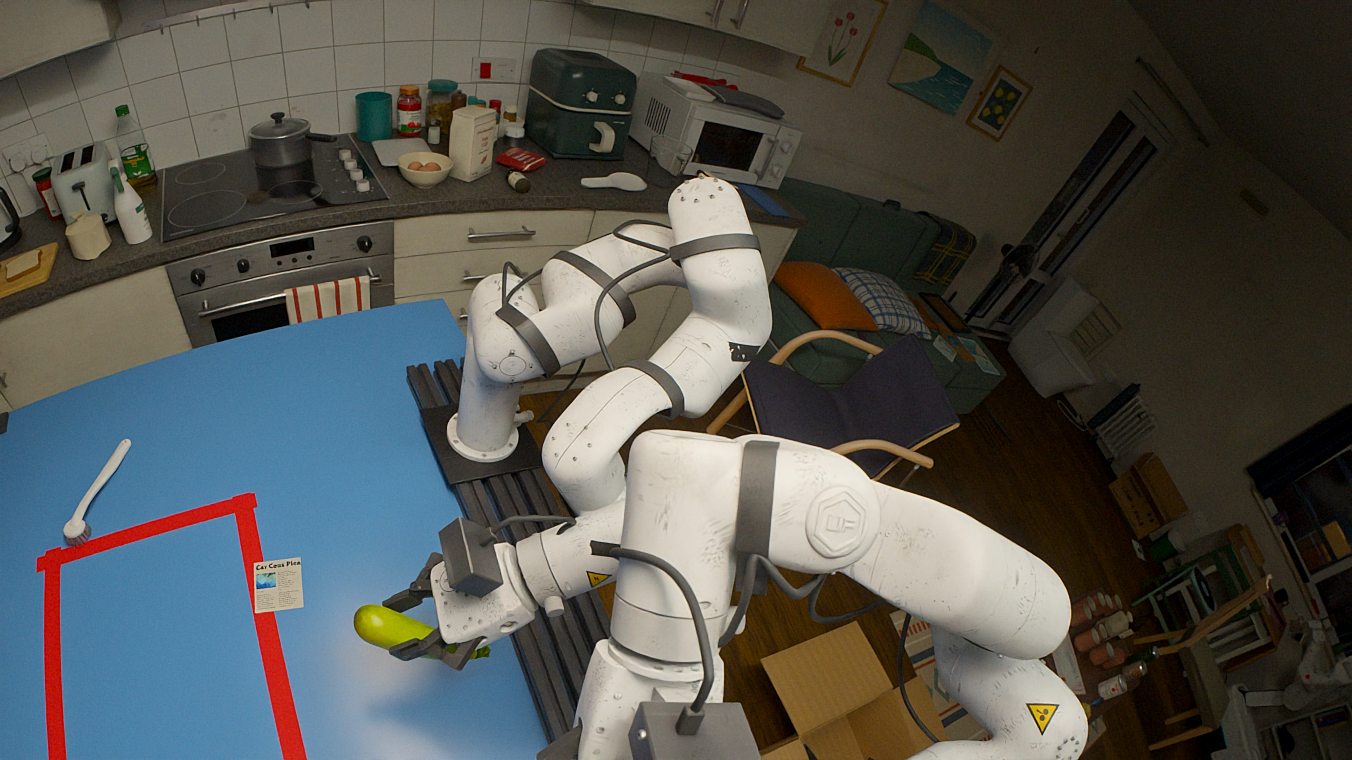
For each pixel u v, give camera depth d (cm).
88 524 96.5
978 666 37.5
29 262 112.5
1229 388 112.4
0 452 103.6
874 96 116.4
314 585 91.7
